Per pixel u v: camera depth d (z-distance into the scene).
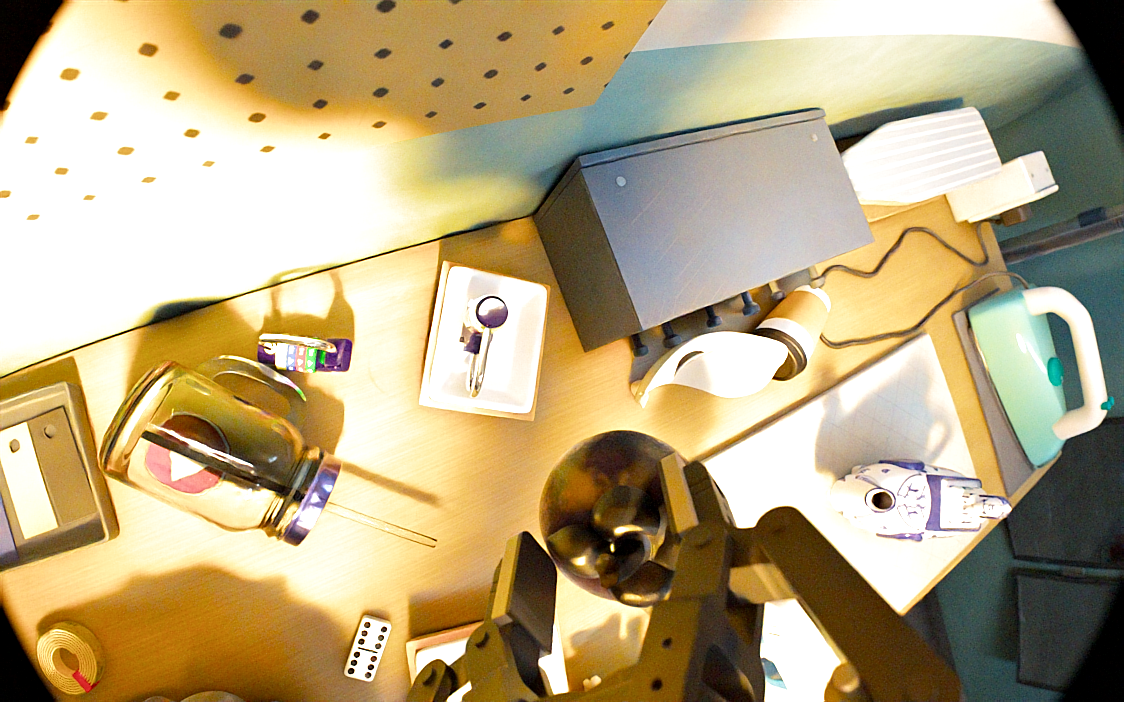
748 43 0.324
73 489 0.353
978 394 0.708
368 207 0.362
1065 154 1.014
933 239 0.723
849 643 0.085
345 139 0.235
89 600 0.349
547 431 0.491
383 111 0.225
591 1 0.202
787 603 0.295
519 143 0.354
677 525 0.138
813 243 0.475
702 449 0.543
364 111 0.220
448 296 0.427
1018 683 1.361
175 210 0.261
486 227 0.500
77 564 0.350
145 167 0.190
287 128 0.208
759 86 0.405
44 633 0.328
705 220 0.436
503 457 0.474
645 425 0.525
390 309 0.459
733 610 0.128
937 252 0.722
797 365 0.525
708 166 0.446
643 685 0.097
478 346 0.435
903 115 0.676
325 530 0.417
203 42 0.146
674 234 0.424
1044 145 1.051
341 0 0.154
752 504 0.540
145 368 0.388
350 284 0.450
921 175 0.574
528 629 0.153
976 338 0.706
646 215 0.418
